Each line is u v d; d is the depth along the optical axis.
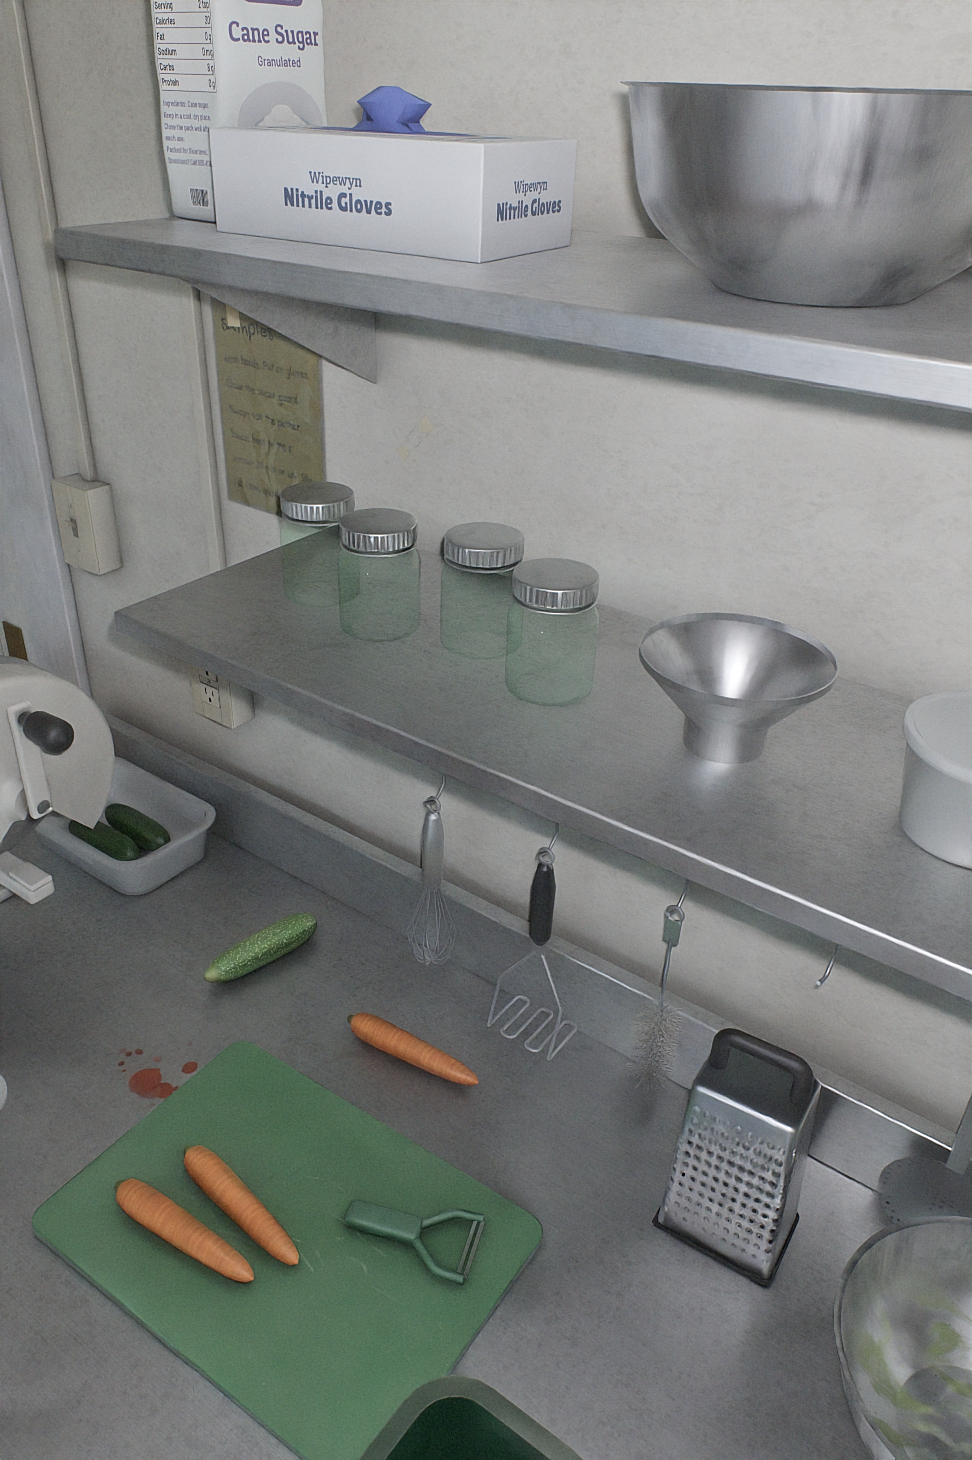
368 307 0.683
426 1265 0.977
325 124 0.897
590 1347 0.929
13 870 1.283
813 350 0.530
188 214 0.889
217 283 0.753
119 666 1.601
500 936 1.254
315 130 0.794
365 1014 1.214
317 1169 1.060
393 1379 0.891
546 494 1.025
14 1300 0.953
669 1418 0.881
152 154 1.154
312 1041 1.216
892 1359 0.912
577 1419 0.879
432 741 0.814
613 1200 1.052
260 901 1.420
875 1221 1.038
